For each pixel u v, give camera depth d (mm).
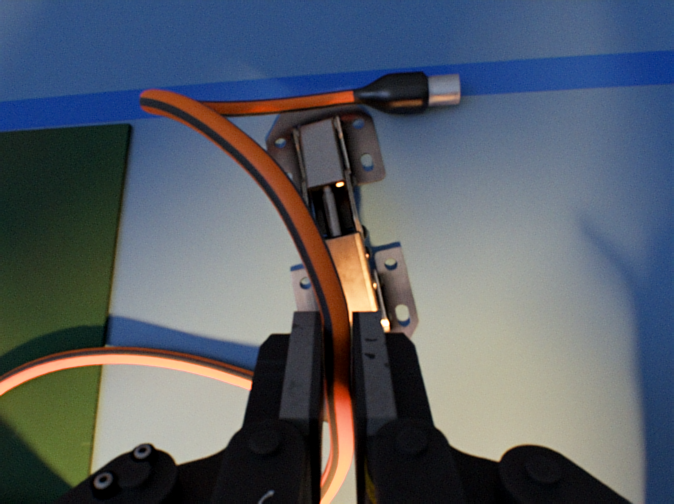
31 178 222
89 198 216
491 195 197
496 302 187
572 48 208
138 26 239
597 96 201
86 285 206
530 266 188
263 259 202
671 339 176
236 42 229
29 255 213
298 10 229
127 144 221
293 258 201
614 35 207
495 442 175
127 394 196
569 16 211
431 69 213
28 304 208
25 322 206
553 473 71
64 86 236
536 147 199
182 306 202
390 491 70
